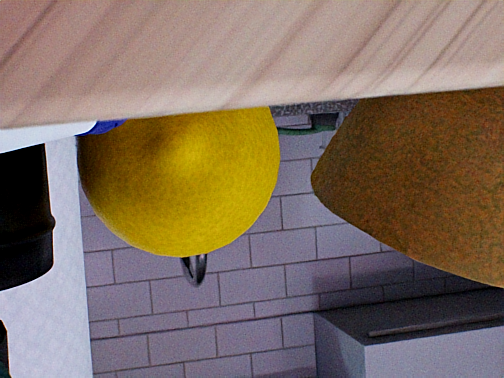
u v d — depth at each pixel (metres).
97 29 0.119
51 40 0.118
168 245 0.324
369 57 0.126
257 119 0.321
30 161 0.315
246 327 2.804
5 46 0.117
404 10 0.126
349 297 2.858
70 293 0.717
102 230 2.698
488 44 0.129
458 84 0.130
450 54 0.128
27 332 0.693
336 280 2.846
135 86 0.120
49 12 0.118
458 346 2.586
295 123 2.781
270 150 0.324
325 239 2.828
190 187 0.311
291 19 0.124
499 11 0.129
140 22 0.120
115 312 2.725
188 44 0.121
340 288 2.850
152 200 0.312
